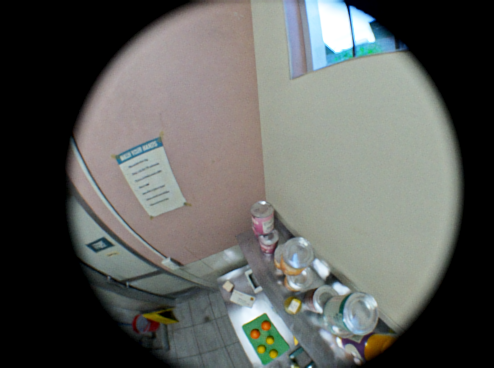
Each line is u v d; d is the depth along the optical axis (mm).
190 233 438
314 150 230
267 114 330
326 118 167
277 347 223
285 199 429
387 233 109
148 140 197
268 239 377
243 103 316
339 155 176
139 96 115
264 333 313
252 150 436
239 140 385
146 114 157
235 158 412
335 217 230
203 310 761
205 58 159
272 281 311
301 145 260
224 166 402
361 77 70
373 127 97
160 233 337
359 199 161
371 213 140
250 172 482
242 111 332
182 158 296
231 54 185
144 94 122
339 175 192
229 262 748
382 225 119
